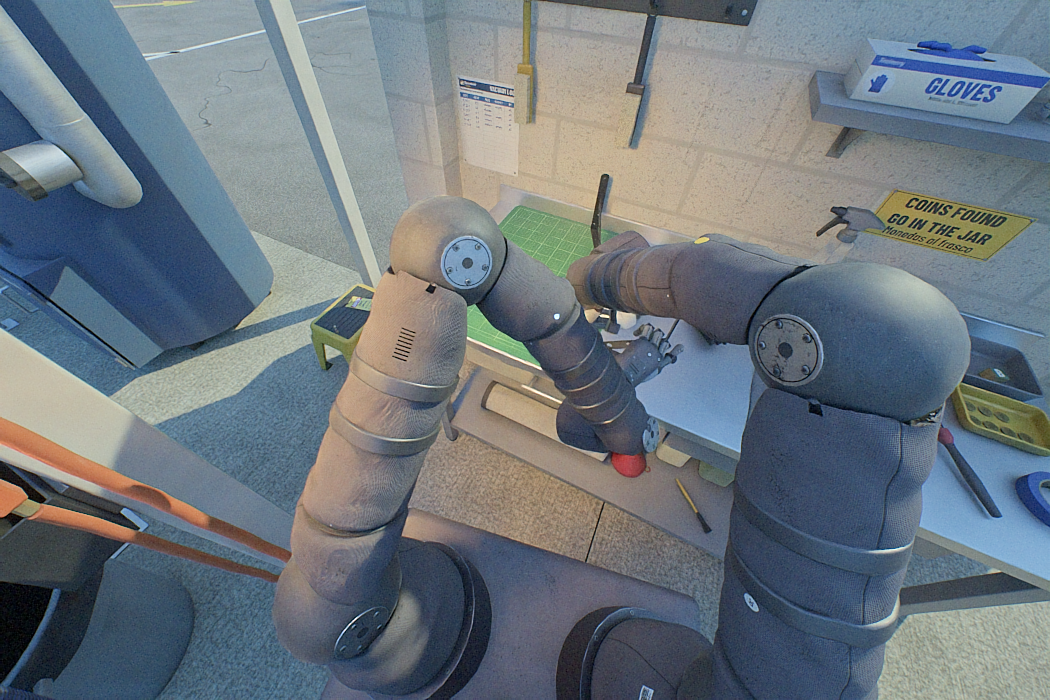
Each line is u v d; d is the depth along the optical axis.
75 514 0.431
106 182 1.231
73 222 1.358
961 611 1.327
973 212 0.839
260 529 0.842
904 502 0.207
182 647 1.182
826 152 0.884
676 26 0.851
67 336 2.012
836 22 0.741
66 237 1.380
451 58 1.124
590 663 0.434
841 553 0.213
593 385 0.414
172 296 1.694
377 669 0.376
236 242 1.878
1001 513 0.704
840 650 0.226
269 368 1.914
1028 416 0.835
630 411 0.459
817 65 0.793
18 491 0.376
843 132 0.843
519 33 1.000
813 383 0.207
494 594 0.519
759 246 0.287
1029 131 0.602
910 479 0.200
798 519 0.224
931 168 0.822
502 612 0.506
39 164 1.093
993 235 0.851
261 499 0.814
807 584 0.226
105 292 1.560
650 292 0.359
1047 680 1.213
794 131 0.884
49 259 1.426
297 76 1.406
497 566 0.541
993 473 0.754
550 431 1.436
